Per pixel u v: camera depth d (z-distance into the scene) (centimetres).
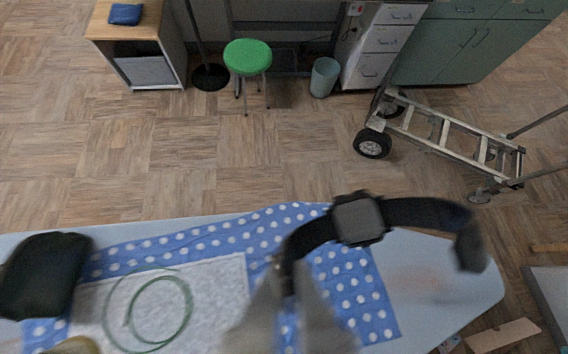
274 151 151.5
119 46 144.7
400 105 145.8
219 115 159.7
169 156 144.1
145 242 44.7
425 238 49.6
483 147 133.0
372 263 46.5
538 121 120.5
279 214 48.9
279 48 168.4
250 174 143.5
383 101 146.1
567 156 169.6
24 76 159.9
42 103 152.3
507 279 129.9
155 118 154.5
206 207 132.9
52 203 127.0
